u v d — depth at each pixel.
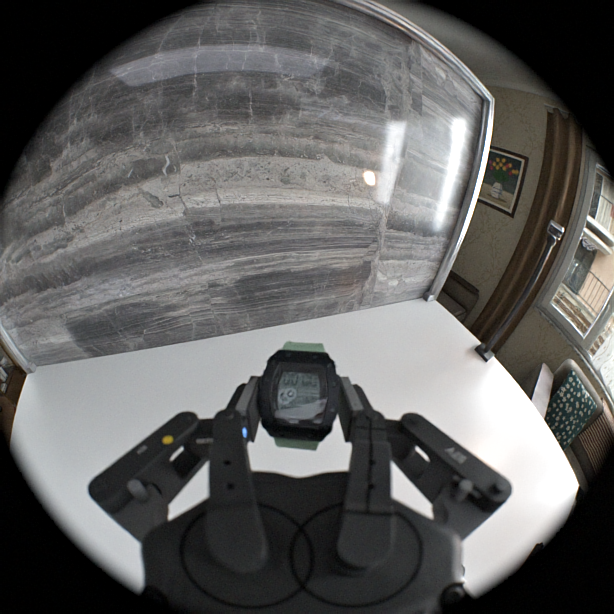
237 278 0.382
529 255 0.918
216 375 0.371
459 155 0.349
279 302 0.460
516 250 1.049
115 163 0.156
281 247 0.377
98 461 0.163
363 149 0.296
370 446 0.056
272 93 0.187
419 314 0.603
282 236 0.363
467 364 0.448
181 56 0.084
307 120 0.235
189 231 0.288
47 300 0.187
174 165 0.210
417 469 0.063
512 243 1.103
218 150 0.225
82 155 0.109
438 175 0.378
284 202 0.322
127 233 0.236
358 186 0.346
